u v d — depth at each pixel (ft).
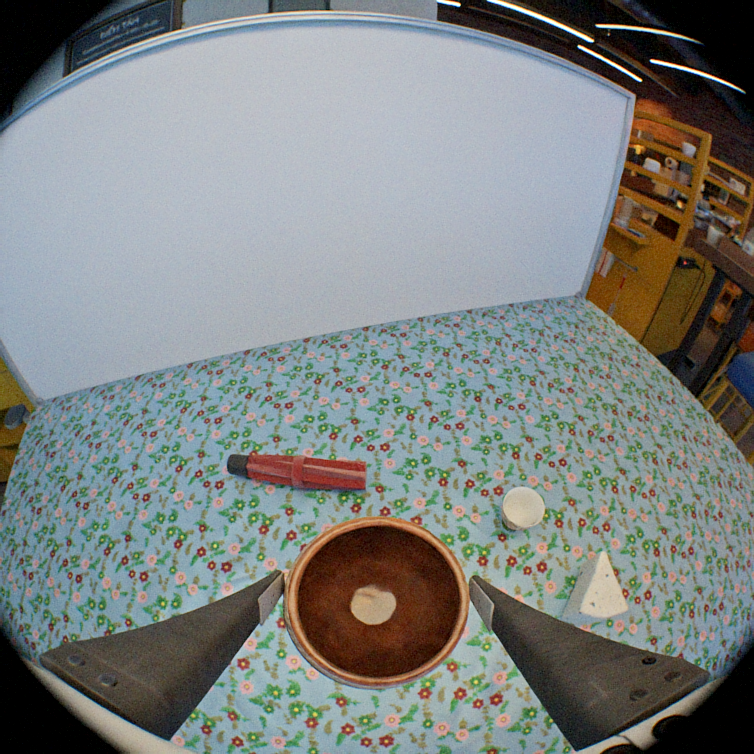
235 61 1.338
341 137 1.906
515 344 2.894
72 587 1.170
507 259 3.018
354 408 2.328
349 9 2.728
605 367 2.696
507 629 0.289
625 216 4.580
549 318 3.243
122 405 2.258
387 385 2.496
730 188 4.087
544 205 2.714
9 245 1.334
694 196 3.304
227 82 1.417
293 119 1.728
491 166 2.335
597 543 1.557
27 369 1.971
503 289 3.255
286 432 2.160
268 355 2.727
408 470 1.975
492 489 1.870
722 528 1.435
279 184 1.996
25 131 0.904
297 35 1.336
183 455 1.974
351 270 2.622
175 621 0.235
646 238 4.487
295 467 1.765
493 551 1.588
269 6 2.398
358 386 2.484
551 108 2.057
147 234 1.860
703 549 1.369
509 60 1.721
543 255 3.114
